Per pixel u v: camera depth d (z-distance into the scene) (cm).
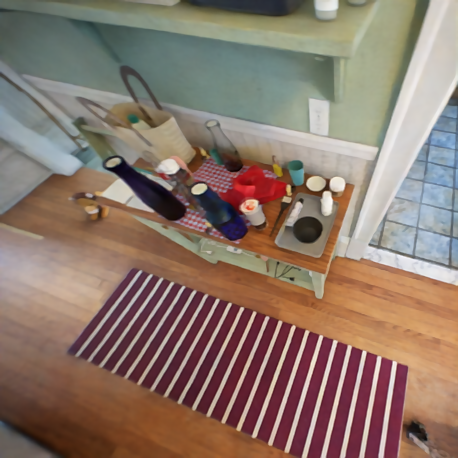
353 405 111.3
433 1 33.1
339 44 27.4
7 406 113.2
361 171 73.3
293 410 110.6
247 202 60.6
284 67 50.6
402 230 160.7
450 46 37.4
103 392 115.6
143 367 120.2
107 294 140.4
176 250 154.8
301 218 63.9
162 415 110.8
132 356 122.9
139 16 32.1
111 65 66.4
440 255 150.9
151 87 69.3
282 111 61.7
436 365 119.8
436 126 216.8
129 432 107.7
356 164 71.2
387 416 108.9
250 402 112.4
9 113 150.0
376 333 127.8
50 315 134.6
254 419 108.9
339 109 55.7
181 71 60.4
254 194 73.0
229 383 116.4
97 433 107.7
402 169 65.1
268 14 30.9
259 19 30.3
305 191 76.1
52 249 156.8
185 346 125.1
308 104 57.2
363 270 146.3
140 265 149.7
